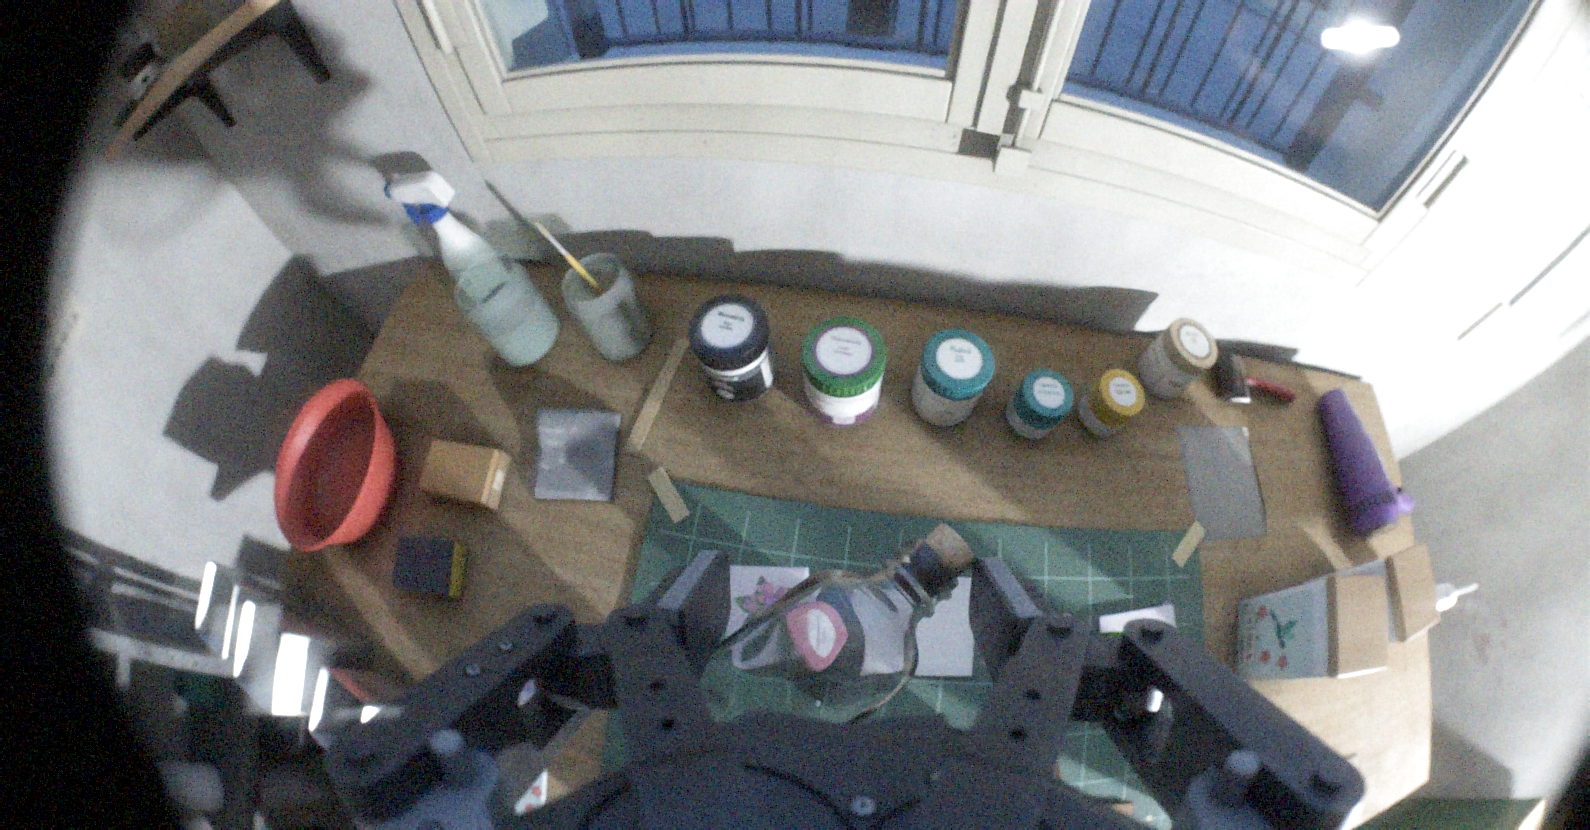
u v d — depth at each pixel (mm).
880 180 466
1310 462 512
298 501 351
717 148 433
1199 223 426
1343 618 274
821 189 484
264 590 256
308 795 371
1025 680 61
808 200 499
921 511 472
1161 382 530
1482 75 164
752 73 354
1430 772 429
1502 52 133
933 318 591
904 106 371
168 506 309
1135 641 75
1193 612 416
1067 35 293
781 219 526
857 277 599
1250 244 431
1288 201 363
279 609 251
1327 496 486
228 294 472
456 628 364
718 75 357
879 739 57
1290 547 452
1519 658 328
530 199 516
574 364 532
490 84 350
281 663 200
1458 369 521
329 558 366
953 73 345
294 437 368
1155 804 312
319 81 303
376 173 461
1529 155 186
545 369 526
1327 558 441
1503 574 456
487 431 479
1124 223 463
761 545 443
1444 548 666
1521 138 181
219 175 390
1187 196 402
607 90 368
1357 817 250
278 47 251
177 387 353
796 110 392
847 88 362
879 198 487
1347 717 329
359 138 403
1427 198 287
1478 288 364
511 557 412
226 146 349
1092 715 76
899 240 536
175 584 289
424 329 544
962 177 436
